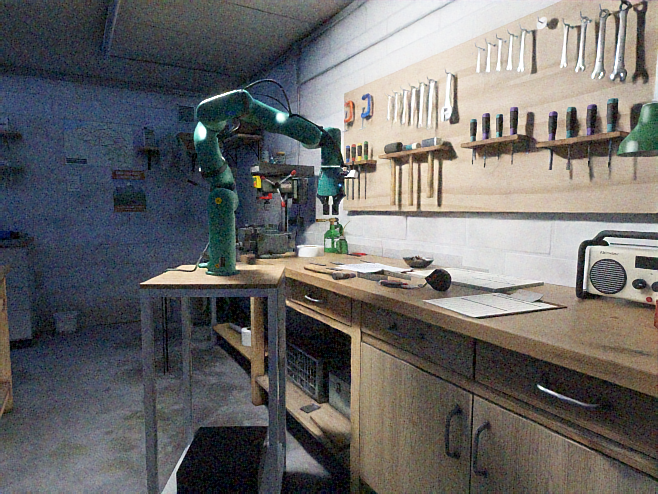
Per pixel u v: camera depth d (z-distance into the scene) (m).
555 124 1.443
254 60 3.637
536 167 1.565
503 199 1.692
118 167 4.298
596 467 0.844
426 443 1.266
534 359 0.951
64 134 4.044
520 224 1.677
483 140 1.672
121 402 2.588
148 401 1.401
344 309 1.631
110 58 3.602
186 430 1.849
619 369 0.755
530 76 1.571
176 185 4.588
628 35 1.290
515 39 1.617
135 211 4.405
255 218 4.171
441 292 1.393
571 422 0.891
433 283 1.428
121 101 4.265
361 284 1.535
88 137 4.144
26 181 3.930
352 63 2.630
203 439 1.709
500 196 1.703
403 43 2.220
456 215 1.959
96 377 2.968
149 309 1.375
